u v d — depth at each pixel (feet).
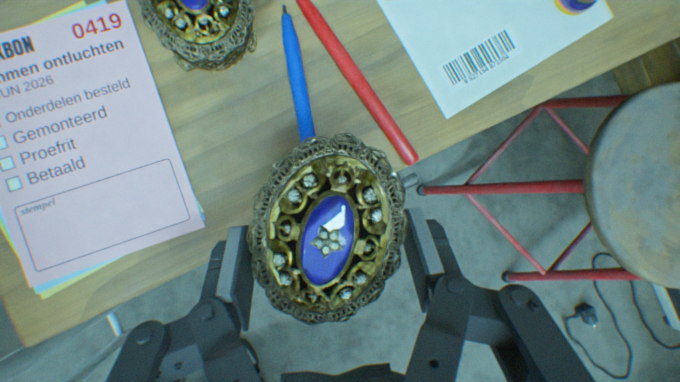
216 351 0.385
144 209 0.793
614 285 3.643
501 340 0.421
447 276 0.433
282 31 0.825
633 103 1.893
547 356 0.354
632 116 1.889
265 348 3.252
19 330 0.766
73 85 0.784
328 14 0.858
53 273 0.769
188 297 3.192
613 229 1.859
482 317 0.408
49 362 3.055
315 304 0.497
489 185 2.606
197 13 0.677
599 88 3.686
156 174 0.797
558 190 2.112
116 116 0.792
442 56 0.885
